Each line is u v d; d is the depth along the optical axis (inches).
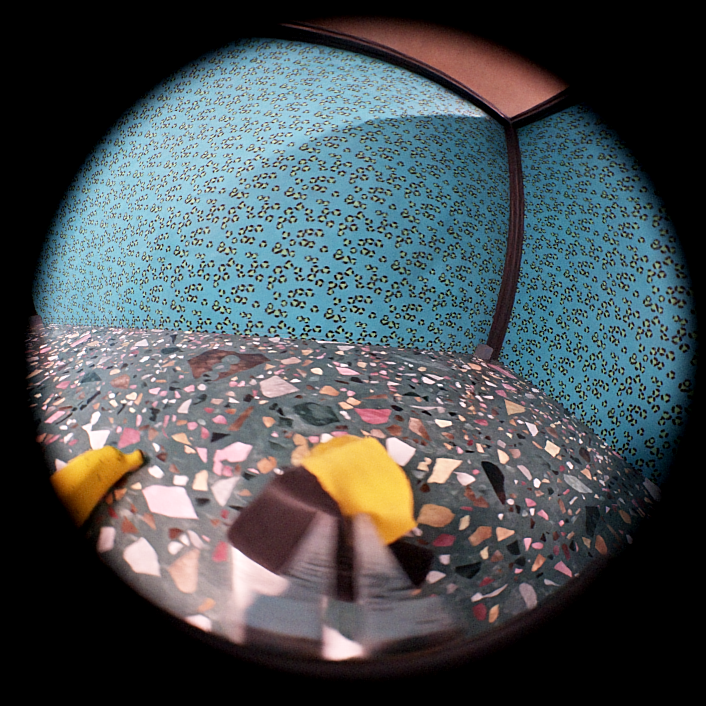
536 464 7.56
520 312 20.84
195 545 2.52
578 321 12.97
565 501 4.62
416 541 4.54
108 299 10.41
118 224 7.89
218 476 5.28
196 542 2.63
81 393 3.69
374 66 7.33
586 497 4.21
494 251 20.36
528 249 18.51
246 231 14.33
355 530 2.35
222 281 15.31
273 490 3.13
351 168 14.19
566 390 14.10
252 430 7.93
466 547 4.08
